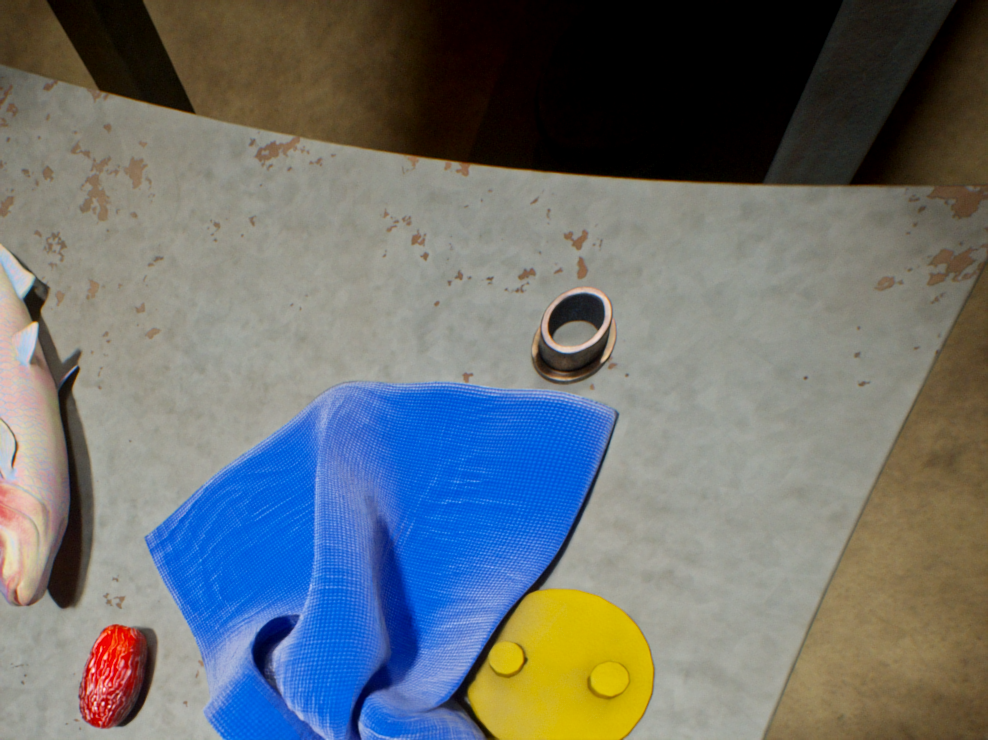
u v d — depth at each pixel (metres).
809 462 0.253
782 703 0.961
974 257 0.252
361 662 0.217
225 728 0.223
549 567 0.270
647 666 0.240
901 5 0.330
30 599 0.296
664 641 0.255
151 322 0.336
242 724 0.222
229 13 1.369
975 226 0.254
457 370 0.293
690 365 0.269
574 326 0.282
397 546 0.281
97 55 0.512
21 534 0.295
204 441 0.319
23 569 0.293
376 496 0.277
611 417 0.266
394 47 1.273
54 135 0.363
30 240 0.359
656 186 0.283
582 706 0.243
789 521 0.251
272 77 1.329
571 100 0.830
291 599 0.292
